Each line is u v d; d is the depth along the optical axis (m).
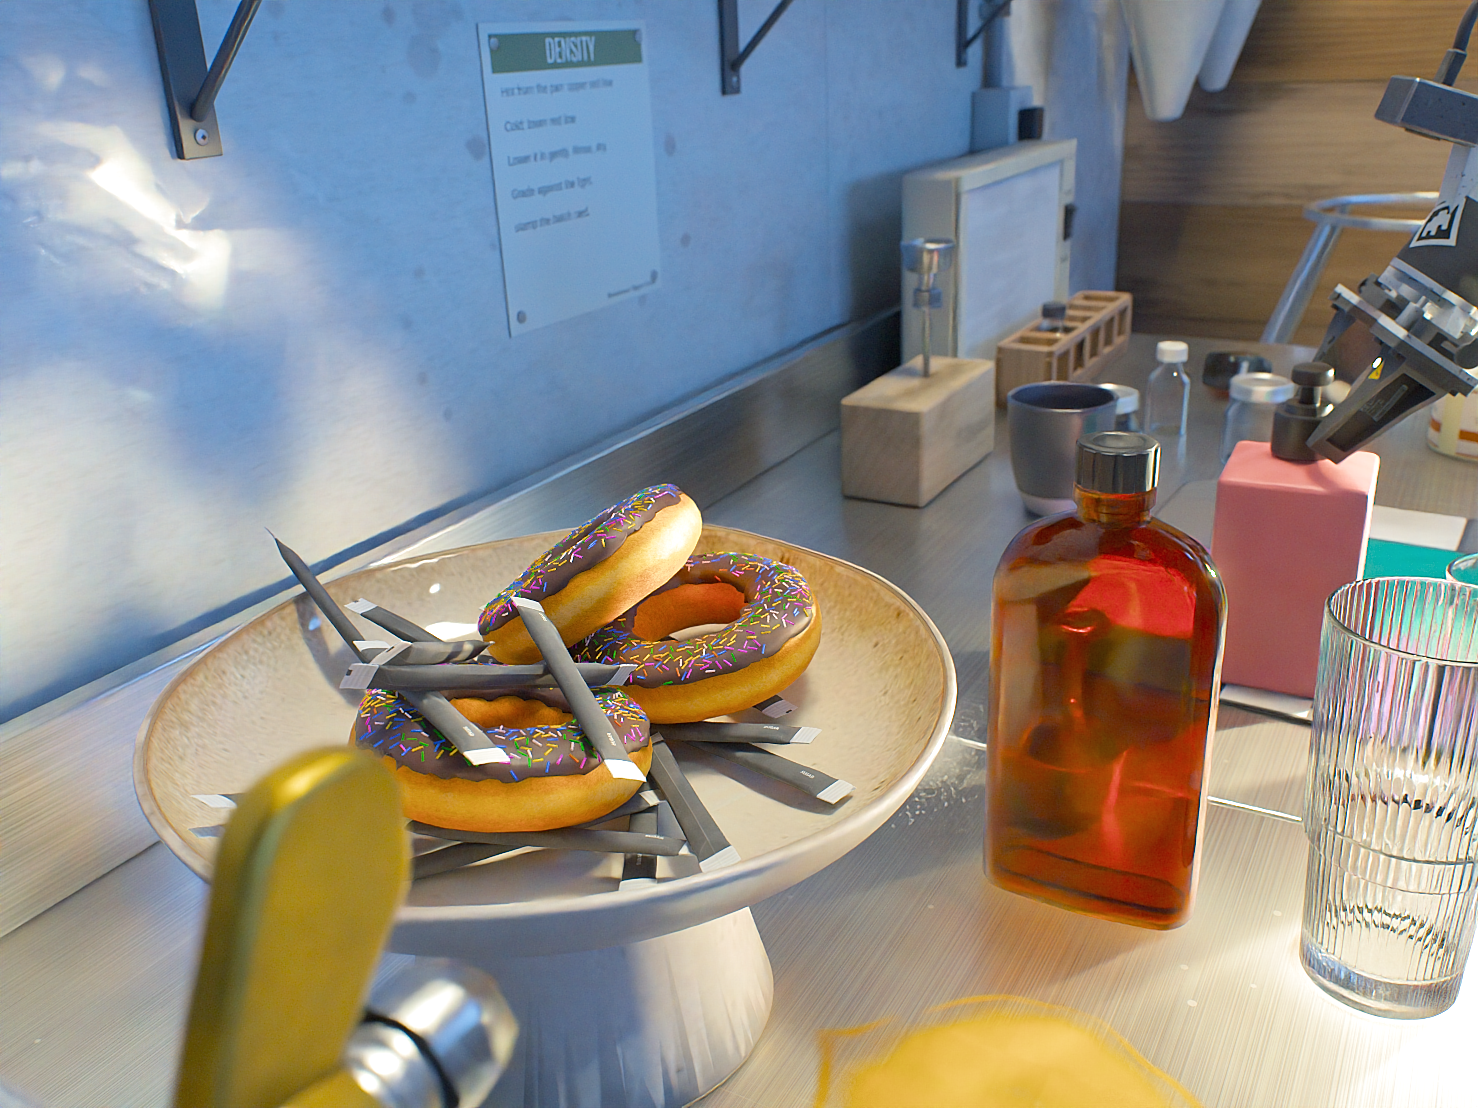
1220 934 0.555
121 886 0.620
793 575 0.526
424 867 0.420
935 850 0.620
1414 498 1.035
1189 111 2.124
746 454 1.125
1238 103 2.084
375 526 0.803
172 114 0.636
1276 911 0.568
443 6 0.787
